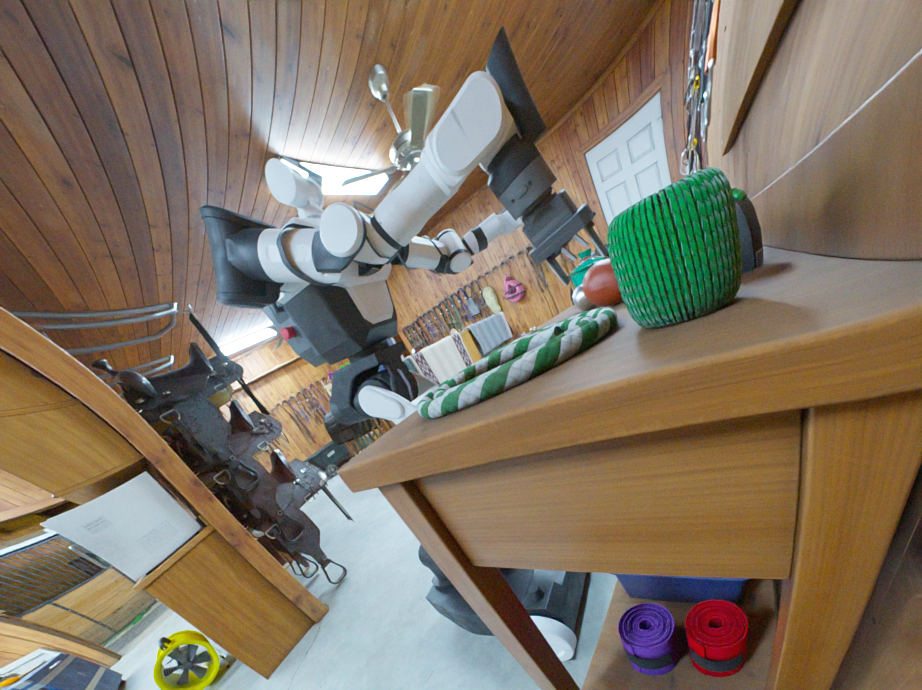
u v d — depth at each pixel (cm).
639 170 336.3
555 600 96.7
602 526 24.5
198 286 276.2
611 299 37.8
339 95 187.8
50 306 218.9
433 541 35.6
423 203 41.6
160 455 128.8
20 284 201.0
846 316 9.4
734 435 15.6
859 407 11.1
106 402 114.0
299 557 199.1
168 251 221.8
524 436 18.6
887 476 12.0
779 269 19.7
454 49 201.1
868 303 9.4
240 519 180.5
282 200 54.7
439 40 192.1
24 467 102.3
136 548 124.7
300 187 54.3
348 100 193.0
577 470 22.0
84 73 144.5
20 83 143.1
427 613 151.3
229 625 154.2
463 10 187.3
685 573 23.8
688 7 263.1
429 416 27.5
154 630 420.5
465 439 20.8
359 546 258.9
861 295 10.2
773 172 36.4
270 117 179.3
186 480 137.8
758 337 11.2
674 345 14.8
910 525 15.7
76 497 117.2
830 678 22.2
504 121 33.7
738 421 15.1
